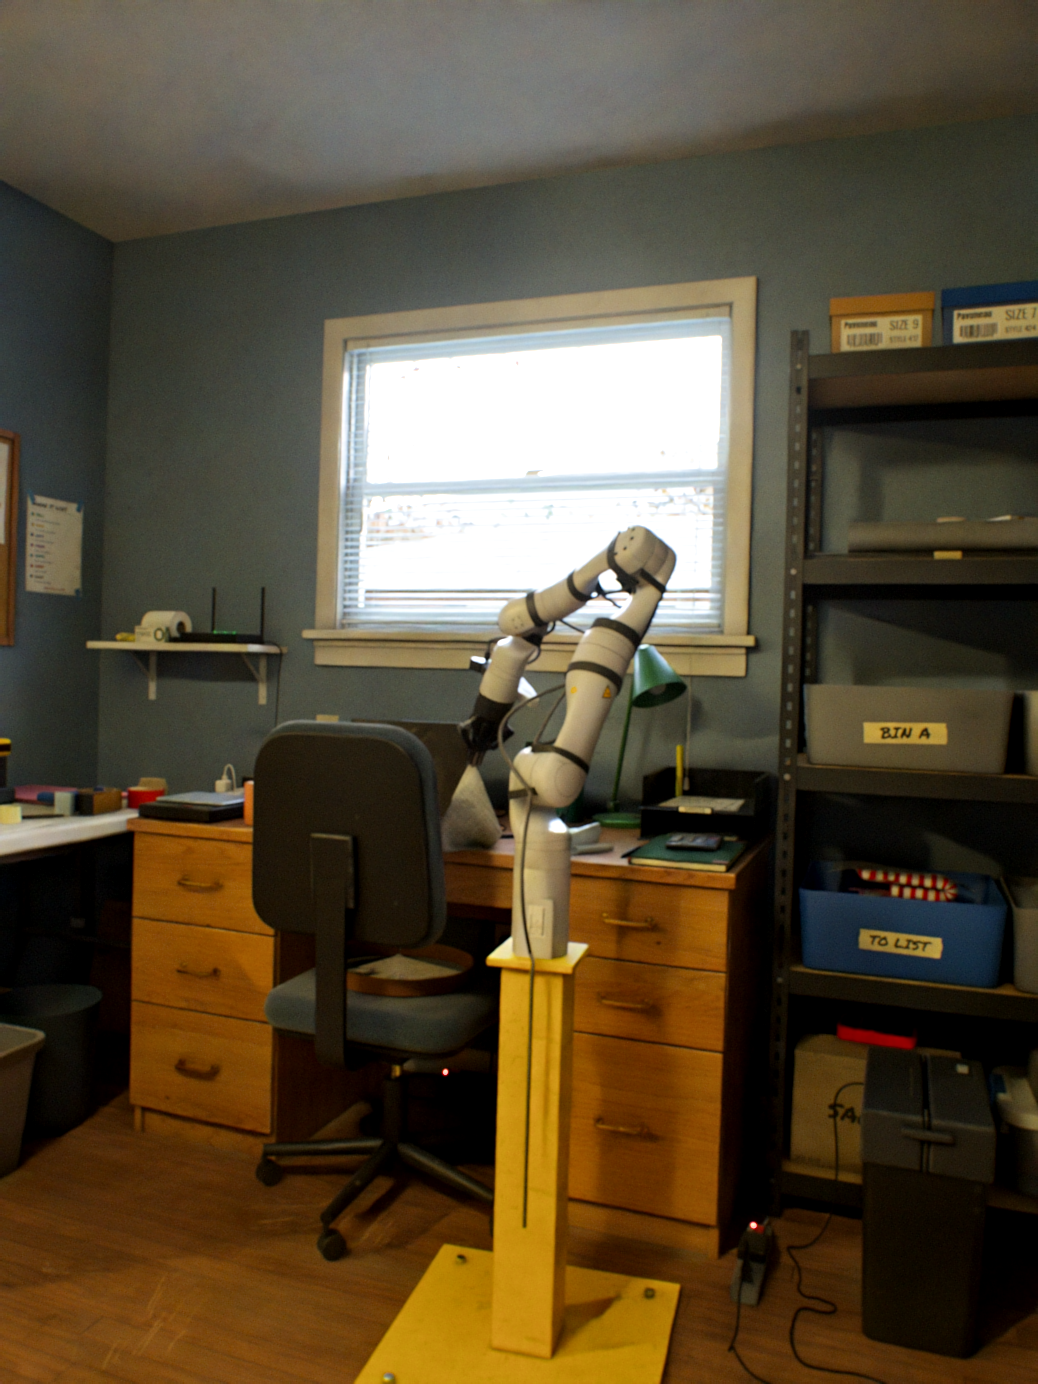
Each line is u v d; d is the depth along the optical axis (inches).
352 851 74.81
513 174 108.24
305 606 118.63
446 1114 102.35
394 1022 77.05
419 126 99.04
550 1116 64.54
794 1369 64.91
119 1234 78.26
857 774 82.07
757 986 93.92
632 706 105.57
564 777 64.50
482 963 91.61
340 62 88.66
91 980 124.70
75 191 114.24
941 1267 66.22
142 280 126.64
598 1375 63.19
